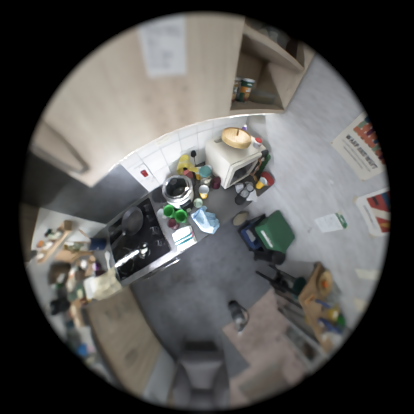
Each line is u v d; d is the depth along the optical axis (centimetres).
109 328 47.6
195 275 130.6
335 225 35.6
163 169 64.7
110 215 60.7
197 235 62.9
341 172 24.5
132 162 44.5
